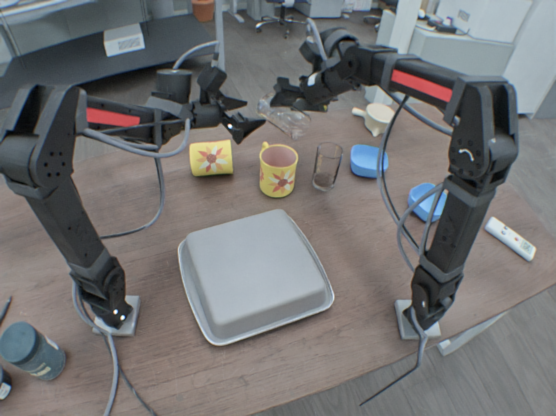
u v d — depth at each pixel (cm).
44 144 31.0
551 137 249.3
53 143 32.2
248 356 62.3
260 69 266.9
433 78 38.1
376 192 86.4
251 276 62.9
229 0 351.3
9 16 152.9
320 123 102.0
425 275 54.9
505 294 71.3
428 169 93.0
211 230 68.2
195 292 66.4
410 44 181.4
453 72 37.9
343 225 79.8
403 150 97.0
